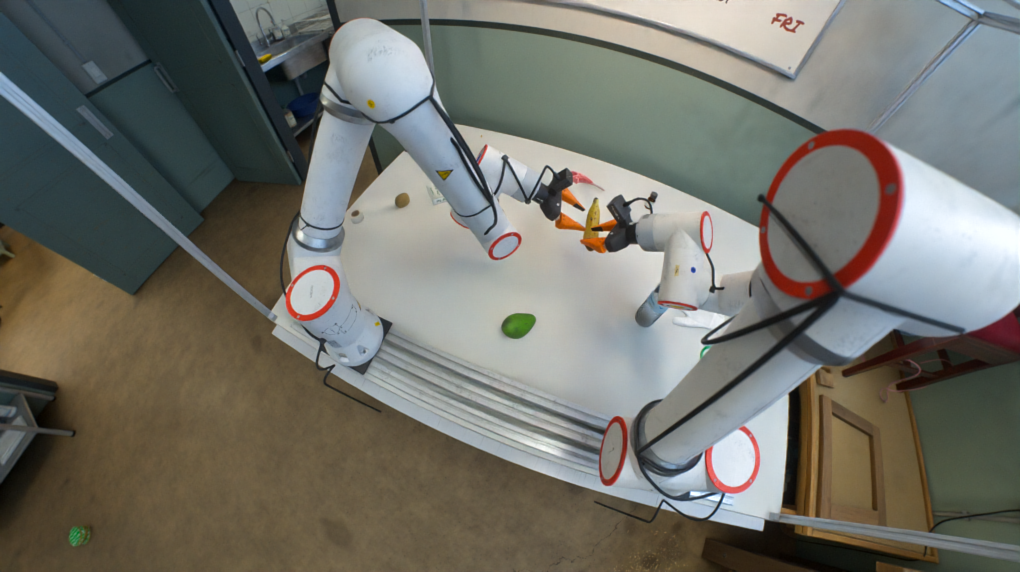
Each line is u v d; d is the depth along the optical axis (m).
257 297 1.588
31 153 0.772
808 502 0.610
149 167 1.355
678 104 0.831
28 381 0.979
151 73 1.201
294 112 2.205
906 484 0.597
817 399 0.771
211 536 0.936
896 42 0.386
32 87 0.678
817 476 0.648
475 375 0.660
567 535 1.094
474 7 0.784
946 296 0.096
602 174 1.043
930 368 0.703
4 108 0.620
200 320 1.489
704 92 0.756
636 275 0.835
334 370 0.680
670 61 0.726
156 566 0.815
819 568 0.760
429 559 1.025
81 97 0.868
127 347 1.349
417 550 1.041
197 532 0.932
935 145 0.476
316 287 0.502
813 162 0.142
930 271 0.093
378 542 1.042
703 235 0.482
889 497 0.585
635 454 0.361
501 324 0.752
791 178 0.164
